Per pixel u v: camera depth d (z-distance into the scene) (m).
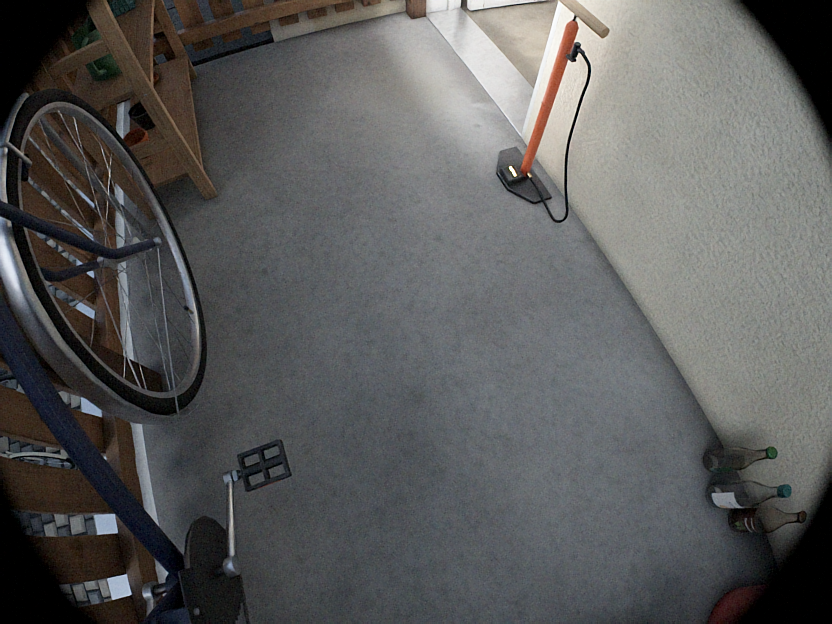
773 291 0.737
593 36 0.947
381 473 0.987
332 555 0.908
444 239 1.276
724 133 0.723
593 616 0.845
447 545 0.919
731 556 0.882
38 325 0.437
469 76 1.619
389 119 1.506
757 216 0.720
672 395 1.064
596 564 0.894
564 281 1.213
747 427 0.902
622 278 1.208
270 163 1.415
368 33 1.760
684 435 1.018
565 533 0.926
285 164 1.412
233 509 0.654
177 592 0.504
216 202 1.343
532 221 1.306
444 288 1.203
